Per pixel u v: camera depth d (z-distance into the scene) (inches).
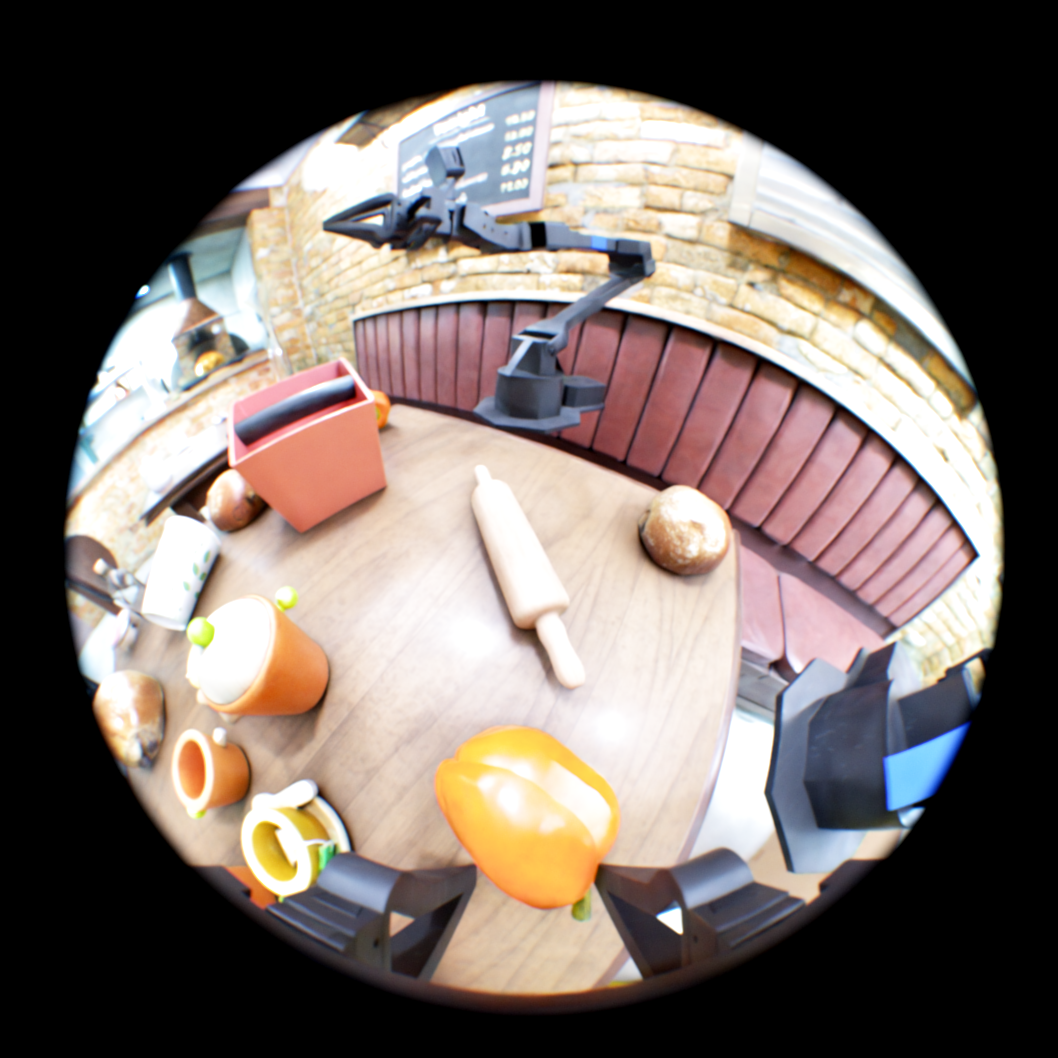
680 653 6.77
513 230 7.03
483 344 30.71
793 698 5.23
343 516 9.37
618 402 27.15
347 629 6.39
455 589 7.71
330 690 5.18
